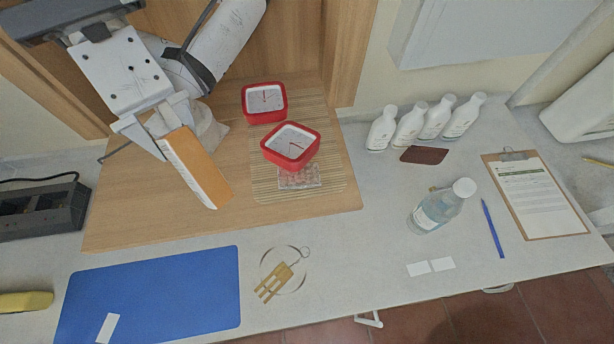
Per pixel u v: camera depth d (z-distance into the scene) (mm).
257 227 613
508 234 606
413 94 723
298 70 776
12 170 687
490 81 731
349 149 723
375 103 729
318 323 1284
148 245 591
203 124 579
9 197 590
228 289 546
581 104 706
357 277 559
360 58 566
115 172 604
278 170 577
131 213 554
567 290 1360
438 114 634
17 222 572
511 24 480
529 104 861
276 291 539
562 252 586
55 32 250
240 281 555
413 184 669
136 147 638
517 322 1288
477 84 733
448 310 1313
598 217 624
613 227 1020
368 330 1272
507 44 521
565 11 475
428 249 589
